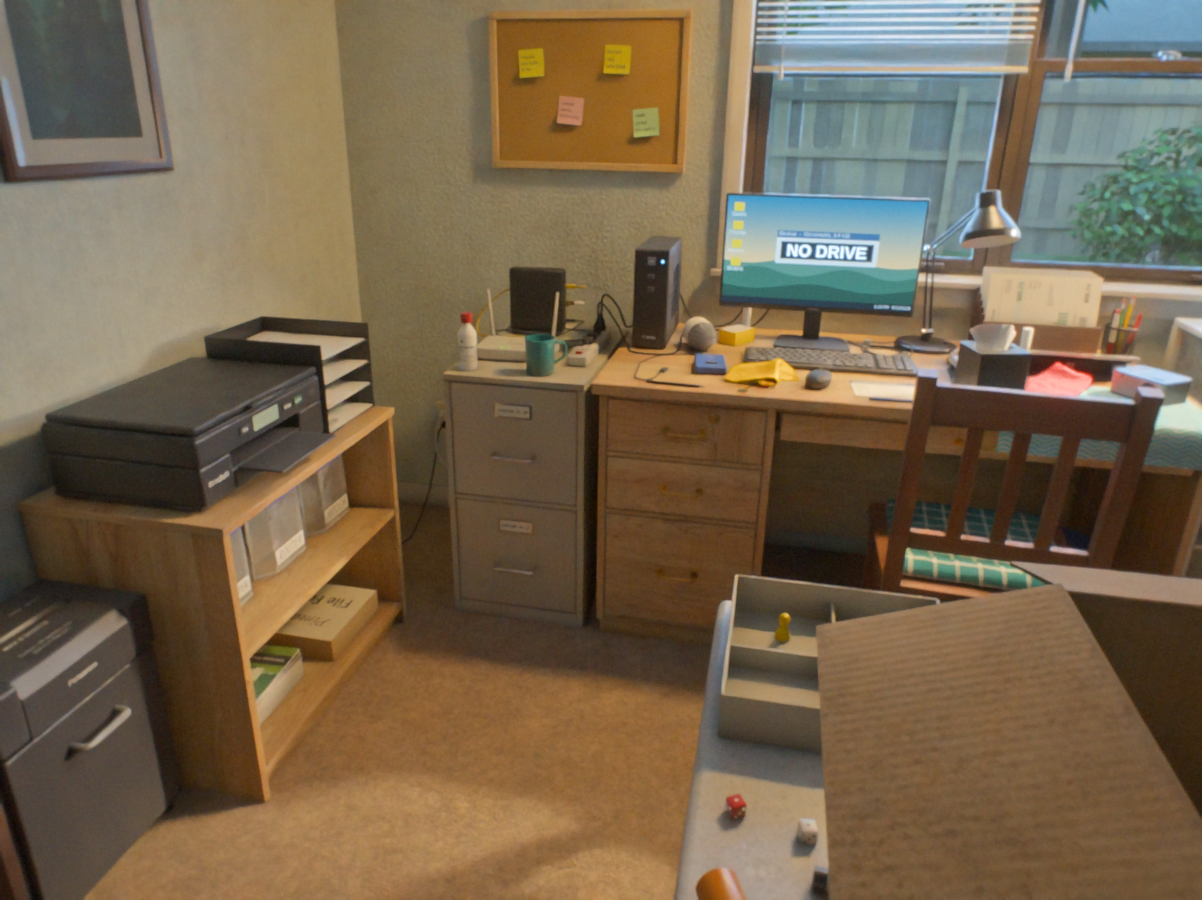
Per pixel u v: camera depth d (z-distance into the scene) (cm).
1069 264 244.9
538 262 269.1
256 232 227.5
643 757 187.6
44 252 162.3
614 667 218.5
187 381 176.4
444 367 289.0
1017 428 150.8
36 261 160.8
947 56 229.5
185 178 198.7
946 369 218.3
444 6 248.6
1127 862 32.9
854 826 39.0
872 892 35.5
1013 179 240.2
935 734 42.7
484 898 153.0
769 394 195.8
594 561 244.0
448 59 253.6
